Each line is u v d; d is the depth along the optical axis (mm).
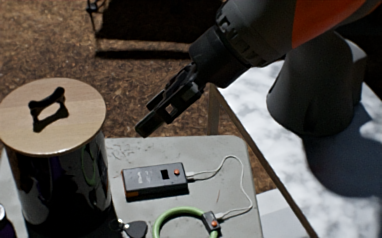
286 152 1432
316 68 1377
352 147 1448
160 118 755
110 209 1281
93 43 3019
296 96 1447
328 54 1350
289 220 1879
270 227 1857
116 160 1397
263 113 1536
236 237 1238
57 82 1181
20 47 2987
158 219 1251
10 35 3068
